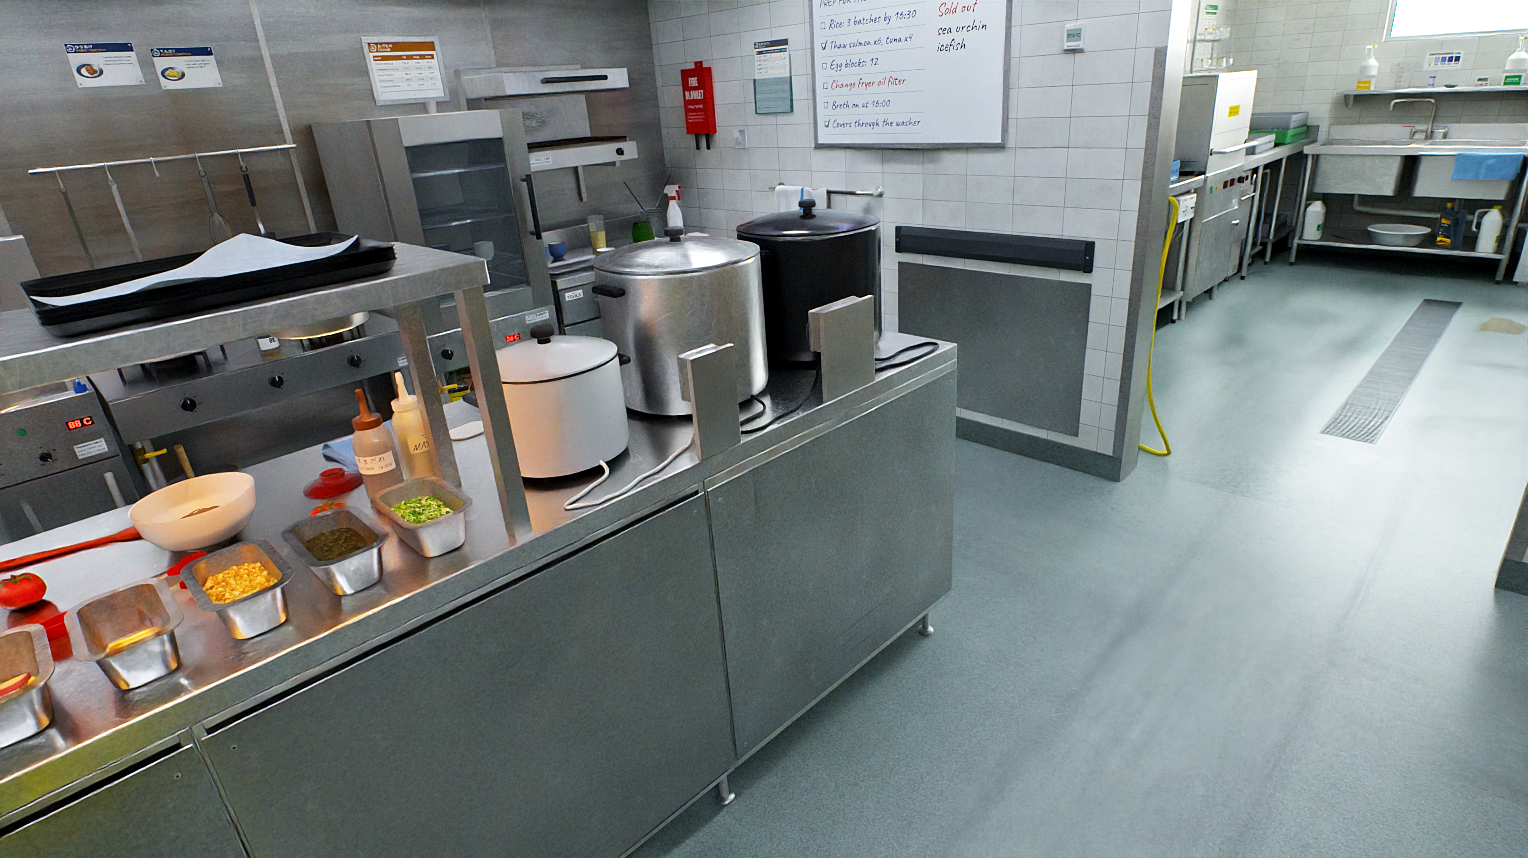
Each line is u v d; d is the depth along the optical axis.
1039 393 3.131
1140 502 2.865
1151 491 2.933
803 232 1.749
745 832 1.697
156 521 1.253
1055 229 2.875
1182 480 2.994
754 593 1.609
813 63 3.374
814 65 3.375
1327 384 3.763
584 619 1.311
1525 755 1.732
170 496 1.281
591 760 1.395
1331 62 5.873
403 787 1.143
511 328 3.116
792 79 3.493
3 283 2.399
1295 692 1.959
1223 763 1.777
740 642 1.613
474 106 3.431
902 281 3.423
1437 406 3.452
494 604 1.182
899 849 1.635
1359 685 1.965
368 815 1.113
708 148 3.966
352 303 0.954
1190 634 2.187
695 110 3.915
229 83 2.852
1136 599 2.348
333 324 1.026
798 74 3.462
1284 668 2.039
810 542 1.703
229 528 1.222
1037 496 2.956
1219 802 1.683
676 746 1.547
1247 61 6.243
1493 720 1.830
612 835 1.476
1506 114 5.297
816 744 1.913
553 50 3.688
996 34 2.792
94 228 2.678
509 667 1.227
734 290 1.551
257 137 2.951
